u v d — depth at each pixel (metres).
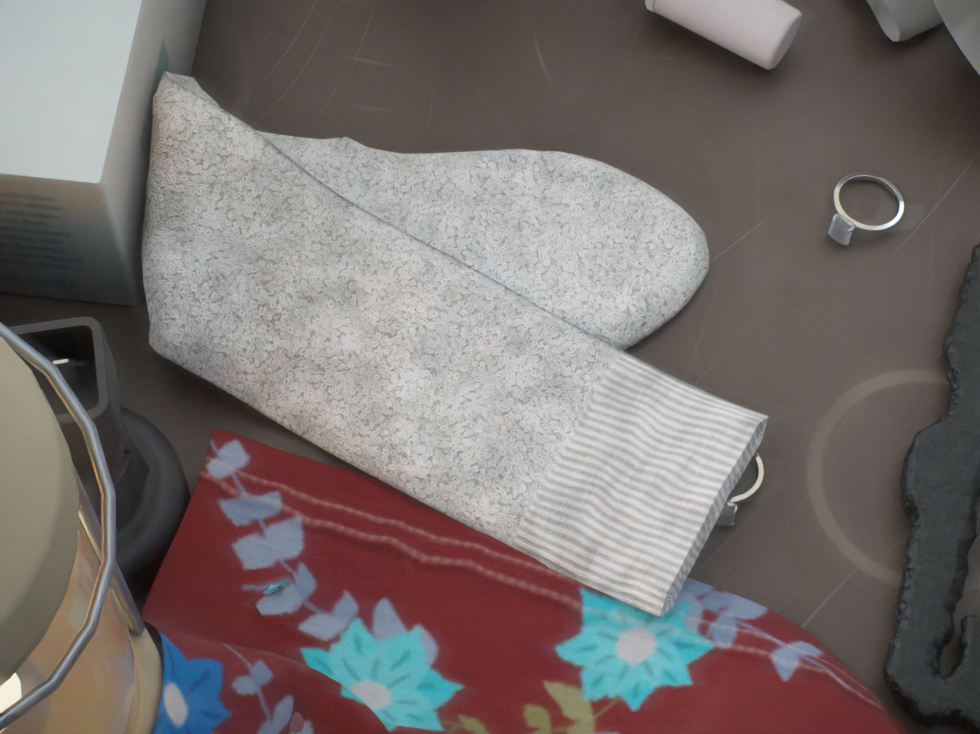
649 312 0.539
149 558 0.499
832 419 0.533
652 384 0.527
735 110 0.574
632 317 0.537
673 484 0.513
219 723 0.456
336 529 0.516
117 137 0.500
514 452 0.519
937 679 0.494
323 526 0.515
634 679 0.498
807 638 0.503
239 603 0.499
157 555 0.501
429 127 0.572
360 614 0.507
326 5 0.589
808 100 0.576
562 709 0.497
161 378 0.538
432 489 0.517
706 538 0.511
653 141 0.570
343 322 0.527
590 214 0.550
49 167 0.493
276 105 0.575
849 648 0.507
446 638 0.505
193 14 0.572
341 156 0.557
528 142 0.570
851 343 0.543
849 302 0.548
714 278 0.551
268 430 0.532
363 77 0.579
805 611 0.511
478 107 0.575
